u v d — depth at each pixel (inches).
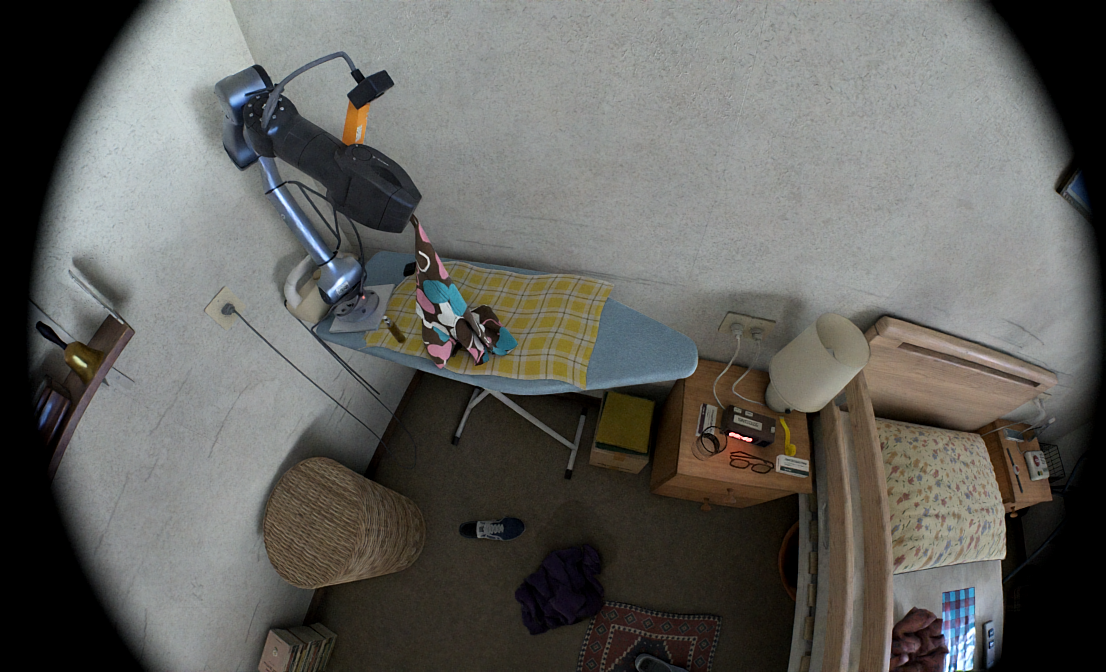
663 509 47.02
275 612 28.20
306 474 31.25
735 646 33.20
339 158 12.29
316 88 20.87
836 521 24.10
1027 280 14.10
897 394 30.11
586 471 51.46
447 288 18.83
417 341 26.83
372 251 39.32
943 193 14.34
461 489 49.91
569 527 46.12
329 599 37.33
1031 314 15.73
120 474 12.68
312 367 36.40
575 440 53.87
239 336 25.55
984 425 28.37
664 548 43.36
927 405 29.71
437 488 49.93
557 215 28.02
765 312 30.13
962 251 16.43
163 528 16.01
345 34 16.79
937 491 21.35
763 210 21.81
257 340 27.85
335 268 24.38
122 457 13.11
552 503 48.47
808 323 29.32
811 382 25.19
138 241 13.81
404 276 32.10
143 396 15.58
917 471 23.49
